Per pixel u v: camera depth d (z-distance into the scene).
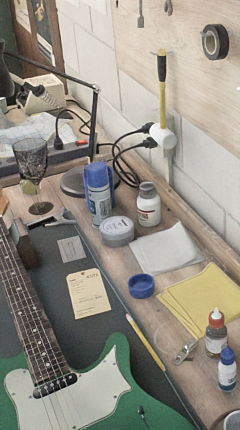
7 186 1.589
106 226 1.301
